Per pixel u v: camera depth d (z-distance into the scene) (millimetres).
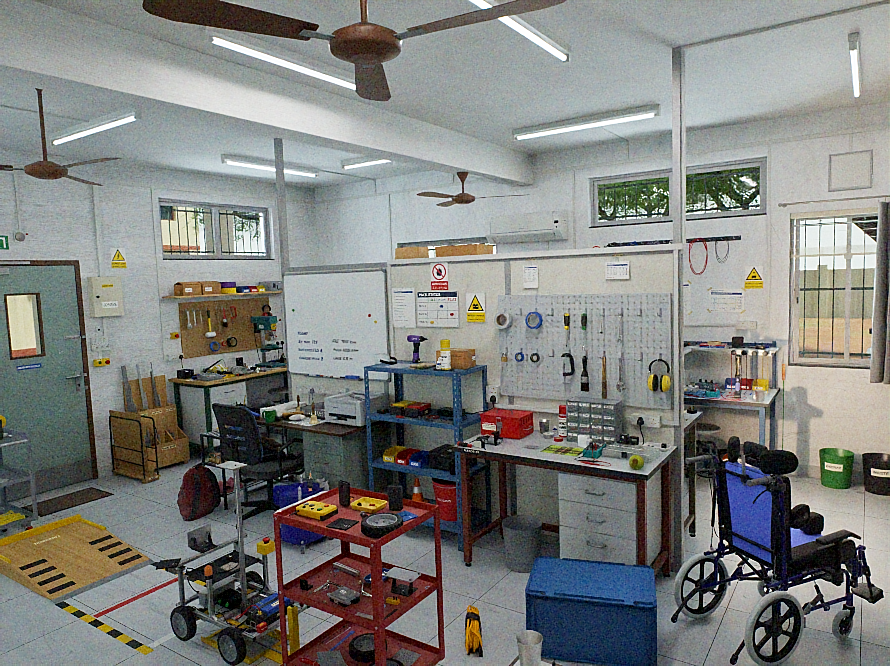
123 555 4208
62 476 5793
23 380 5510
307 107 3937
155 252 6501
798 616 2885
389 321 4834
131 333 6309
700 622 3231
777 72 4014
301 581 2705
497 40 3296
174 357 6665
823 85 4345
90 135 5012
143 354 6418
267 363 7370
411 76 3836
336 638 2908
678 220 3571
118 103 3150
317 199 8330
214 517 4934
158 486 5749
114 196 6139
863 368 5095
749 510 3042
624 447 3544
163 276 6583
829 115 5063
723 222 5580
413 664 2691
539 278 4093
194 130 4976
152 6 1549
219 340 7149
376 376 4943
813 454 5354
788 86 4340
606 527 3384
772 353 5289
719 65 3834
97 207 5977
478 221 6984
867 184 4962
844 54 3710
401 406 4467
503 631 3215
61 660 3097
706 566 3833
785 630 2875
